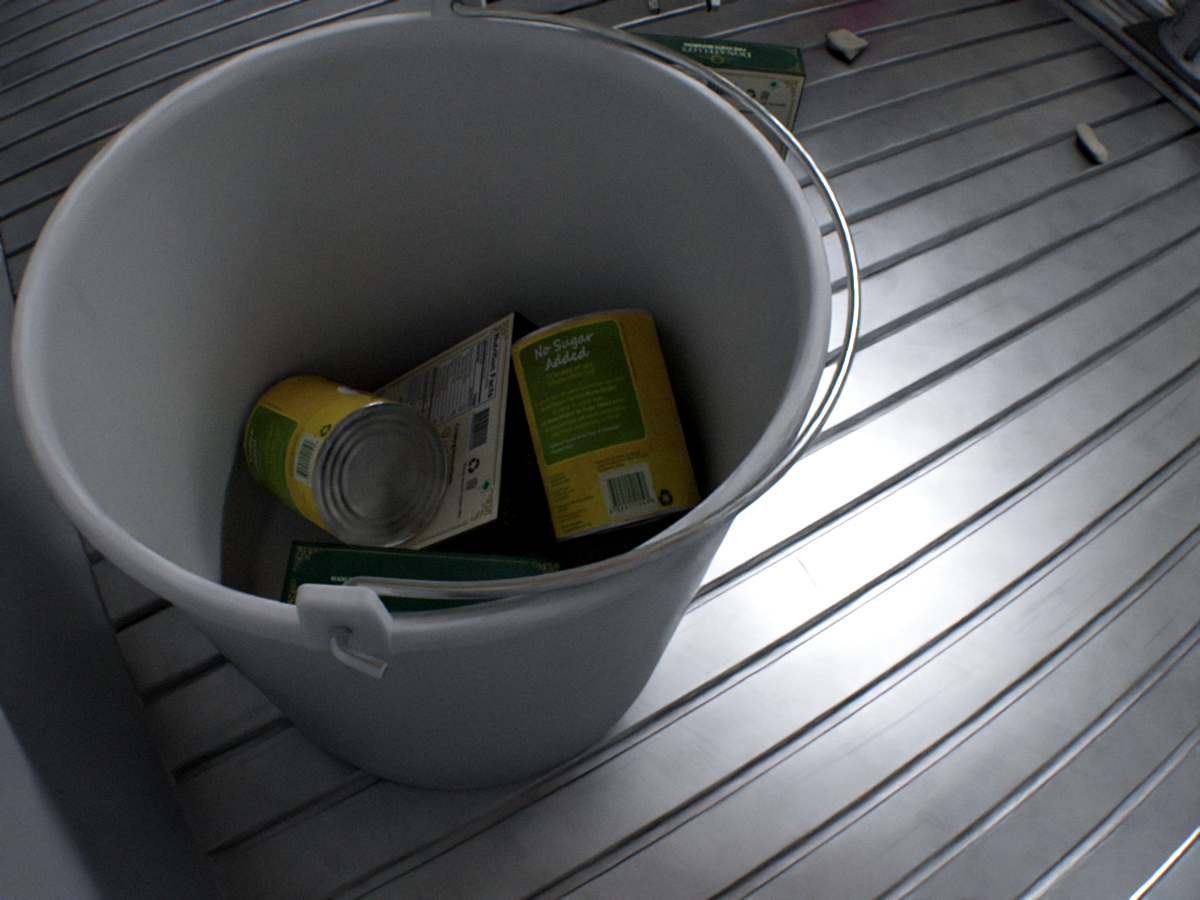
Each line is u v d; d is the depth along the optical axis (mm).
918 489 647
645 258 504
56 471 293
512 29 434
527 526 495
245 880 490
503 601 281
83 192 364
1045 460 667
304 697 376
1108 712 580
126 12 909
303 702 388
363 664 260
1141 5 1013
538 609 280
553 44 435
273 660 332
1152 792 540
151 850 401
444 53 446
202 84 402
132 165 389
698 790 534
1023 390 700
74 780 344
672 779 537
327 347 575
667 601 370
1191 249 808
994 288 753
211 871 490
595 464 470
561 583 279
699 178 440
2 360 561
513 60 448
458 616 277
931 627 594
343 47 431
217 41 874
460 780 499
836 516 645
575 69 442
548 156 490
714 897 504
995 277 773
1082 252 787
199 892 444
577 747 520
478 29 435
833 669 577
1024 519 640
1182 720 566
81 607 505
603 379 472
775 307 403
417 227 534
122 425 414
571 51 434
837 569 612
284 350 550
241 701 543
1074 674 581
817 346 337
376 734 409
